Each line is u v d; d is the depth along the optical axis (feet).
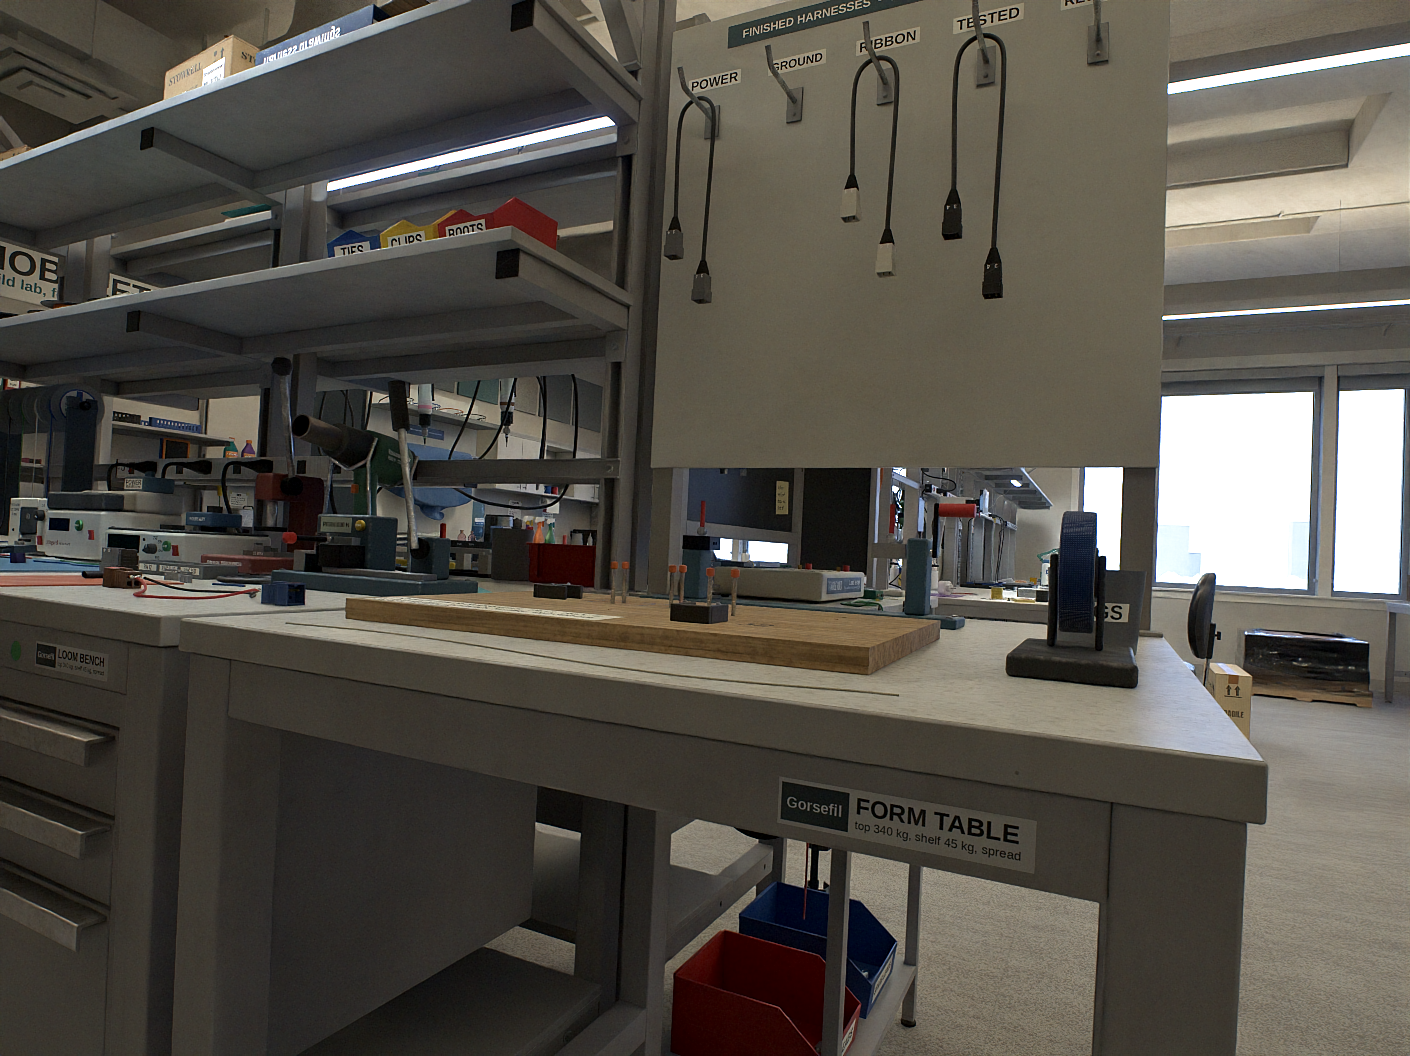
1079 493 28.512
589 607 2.434
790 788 1.379
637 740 1.517
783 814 1.383
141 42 13.635
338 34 4.073
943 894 7.830
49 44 12.685
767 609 2.729
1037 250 3.395
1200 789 1.096
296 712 1.938
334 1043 3.558
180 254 6.942
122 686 2.268
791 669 1.739
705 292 3.866
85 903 2.350
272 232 5.654
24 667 2.514
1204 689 1.720
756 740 1.387
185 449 18.445
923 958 6.536
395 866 3.176
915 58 3.657
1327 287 25.049
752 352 3.958
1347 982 6.374
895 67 3.519
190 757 2.111
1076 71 3.352
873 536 5.806
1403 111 15.054
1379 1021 5.809
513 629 2.079
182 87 4.902
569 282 3.837
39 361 6.470
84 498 4.865
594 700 1.536
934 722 1.258
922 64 3.641
